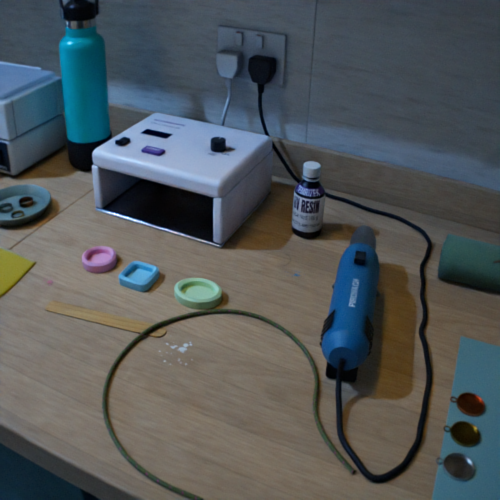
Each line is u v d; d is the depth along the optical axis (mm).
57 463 495
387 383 580
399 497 468
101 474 476
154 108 1016
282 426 531
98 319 641
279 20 848
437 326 657
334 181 915
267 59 856
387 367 600
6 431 513
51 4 1006
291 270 738
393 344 629
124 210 835
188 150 799
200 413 540
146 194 877
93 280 703
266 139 843
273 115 925
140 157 775
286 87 894
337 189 919
